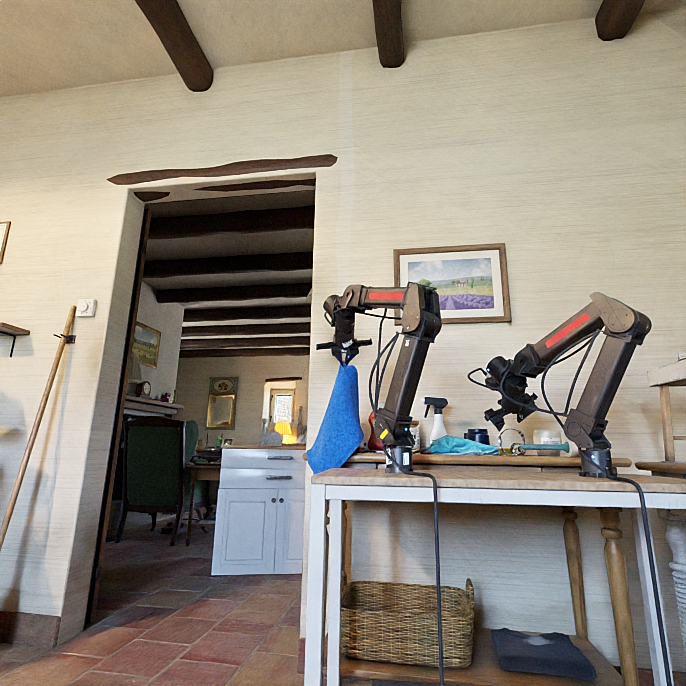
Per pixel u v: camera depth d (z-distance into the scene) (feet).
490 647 4.250
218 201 11.575
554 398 5.310
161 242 13.958
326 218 6.443
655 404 5.111
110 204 7.169
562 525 4.961
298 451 9.564
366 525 5.303
